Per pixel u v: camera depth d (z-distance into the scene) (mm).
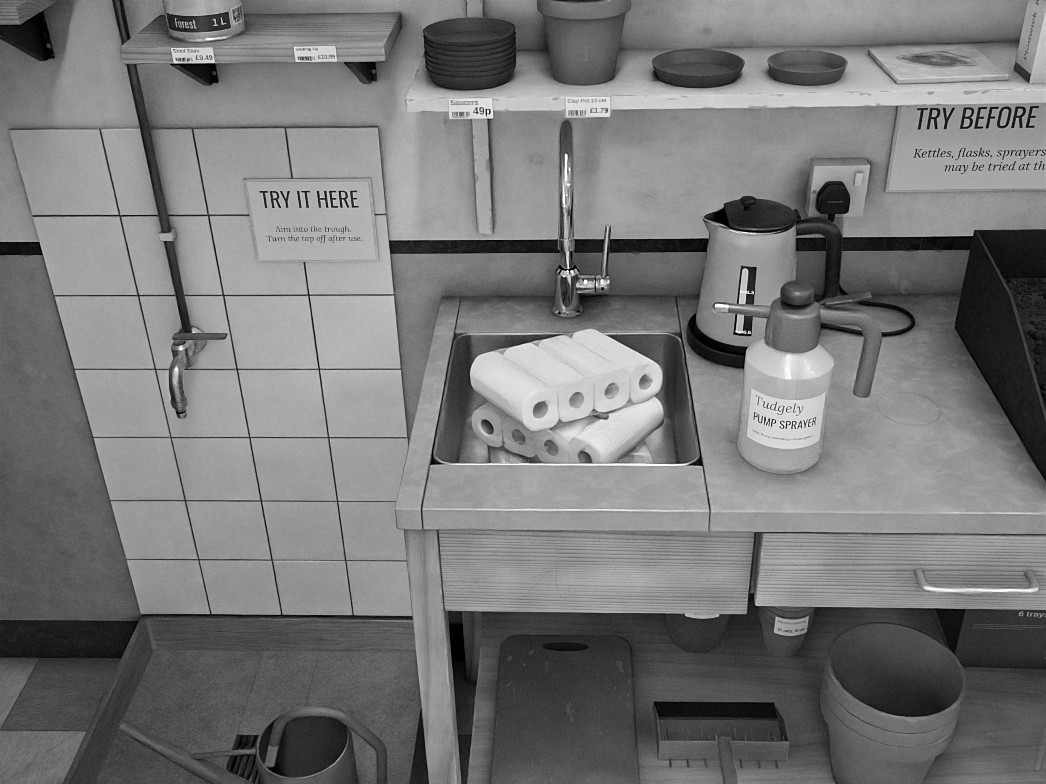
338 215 1888
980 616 2054
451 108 1558
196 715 2278
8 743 2284
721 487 1485
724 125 1791
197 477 2194
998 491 1463
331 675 2359
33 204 1904
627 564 1529
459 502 1472
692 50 1649
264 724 2253
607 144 1815
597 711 2014
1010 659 2105
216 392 2088
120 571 2341
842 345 1790
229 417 2117
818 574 1495
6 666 2464
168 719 2271
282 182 1861
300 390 2078
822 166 1783
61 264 1962
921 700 1876
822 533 1460
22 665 2465
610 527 1465
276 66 1771
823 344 1794
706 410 1641
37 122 1837
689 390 1691
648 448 1851
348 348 2027
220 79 1786
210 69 1772
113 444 2161
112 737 2224
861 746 1762
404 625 2370
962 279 1915
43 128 1842
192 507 2234
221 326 2014
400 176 1859
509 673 2096
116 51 1770
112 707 2223
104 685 2408
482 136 1804
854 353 1768
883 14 1693
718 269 1704
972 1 1678
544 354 1705
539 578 1548
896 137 1783
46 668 2455
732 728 2005
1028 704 2043
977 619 2058
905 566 1482
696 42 1725
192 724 2259
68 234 1931
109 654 2469
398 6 1715
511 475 1519
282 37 1610
